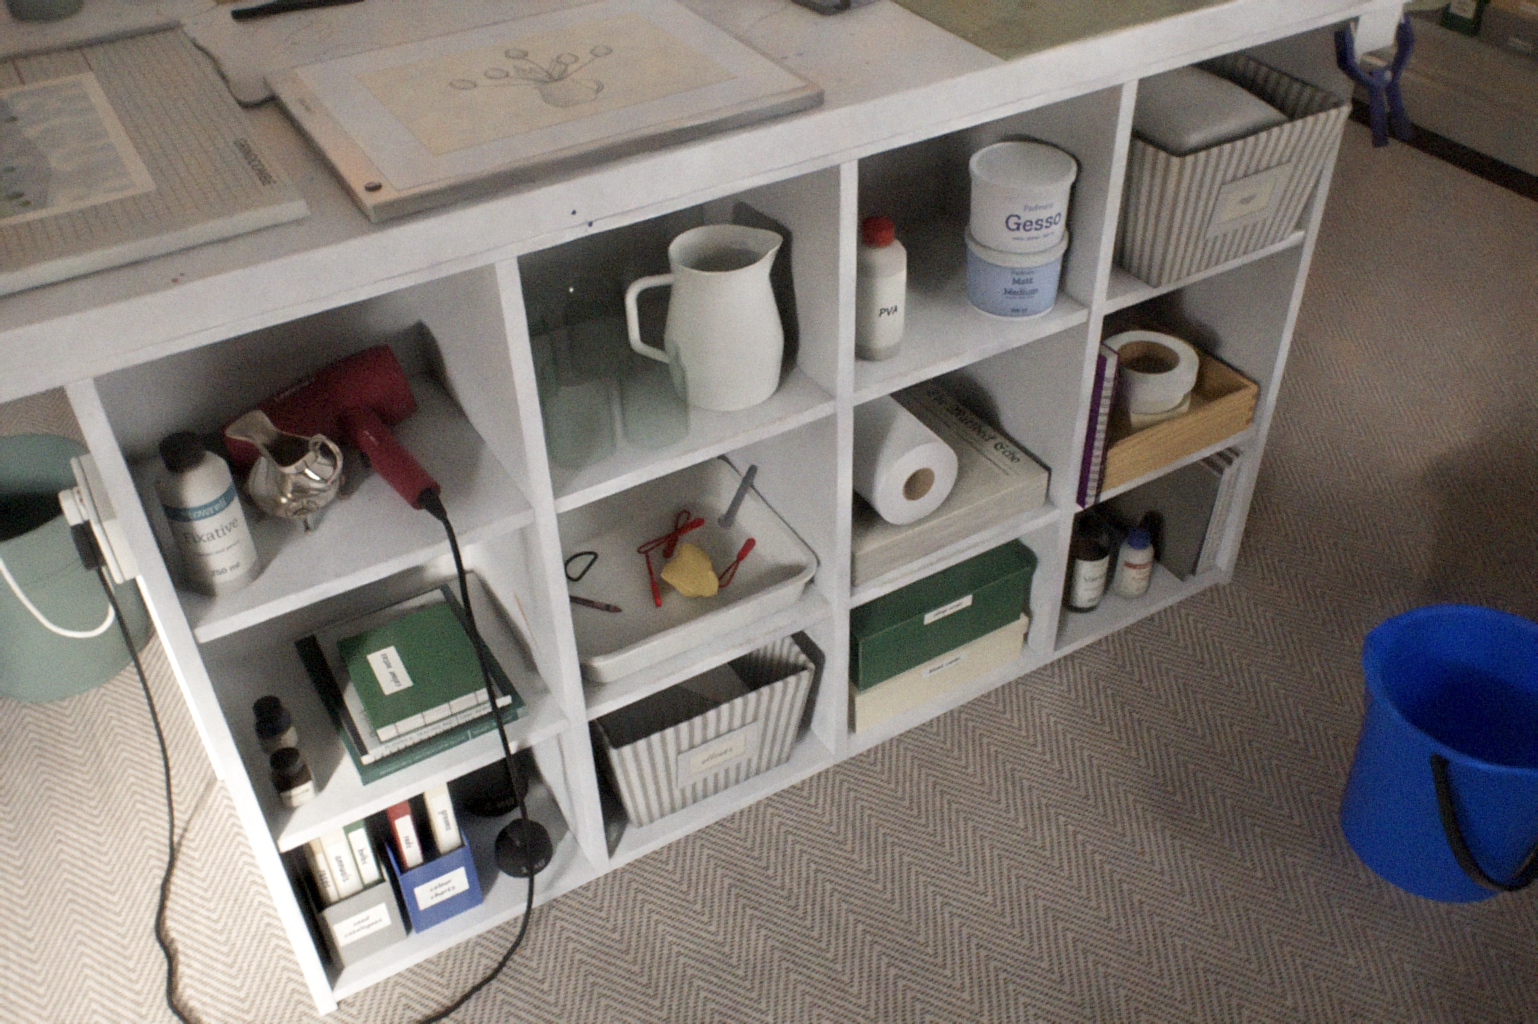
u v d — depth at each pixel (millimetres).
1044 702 1963
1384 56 3423
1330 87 1656
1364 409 2485
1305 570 2162
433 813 1579
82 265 1068
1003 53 1382
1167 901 1705
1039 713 1947
